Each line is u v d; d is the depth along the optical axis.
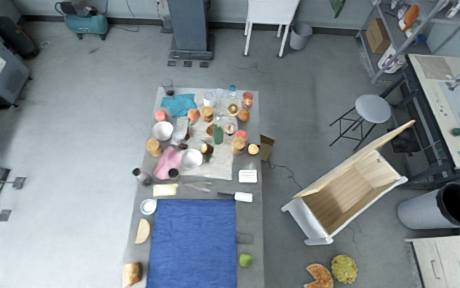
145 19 3.247
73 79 2.842
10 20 2.579
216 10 3.097
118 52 3.069
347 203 2.149
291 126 2.637
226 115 1.630
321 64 3.088
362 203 1.961
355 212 1.817
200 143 1.527
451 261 1.641
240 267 1.212
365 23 3.112
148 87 2.820
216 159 1.480
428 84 1.961
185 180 1.413
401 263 2.037
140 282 1.166
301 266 2.004
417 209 1.977
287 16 2.549
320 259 2.033
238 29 3.345
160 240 1.254
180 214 1.319
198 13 2.556
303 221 1.939
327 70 3.043
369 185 2.234
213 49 3.145
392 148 2.553
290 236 2.112
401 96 2.890
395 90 2.931
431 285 1.795
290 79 2.950
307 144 2.541
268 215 2.190
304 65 3.068
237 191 1.393
